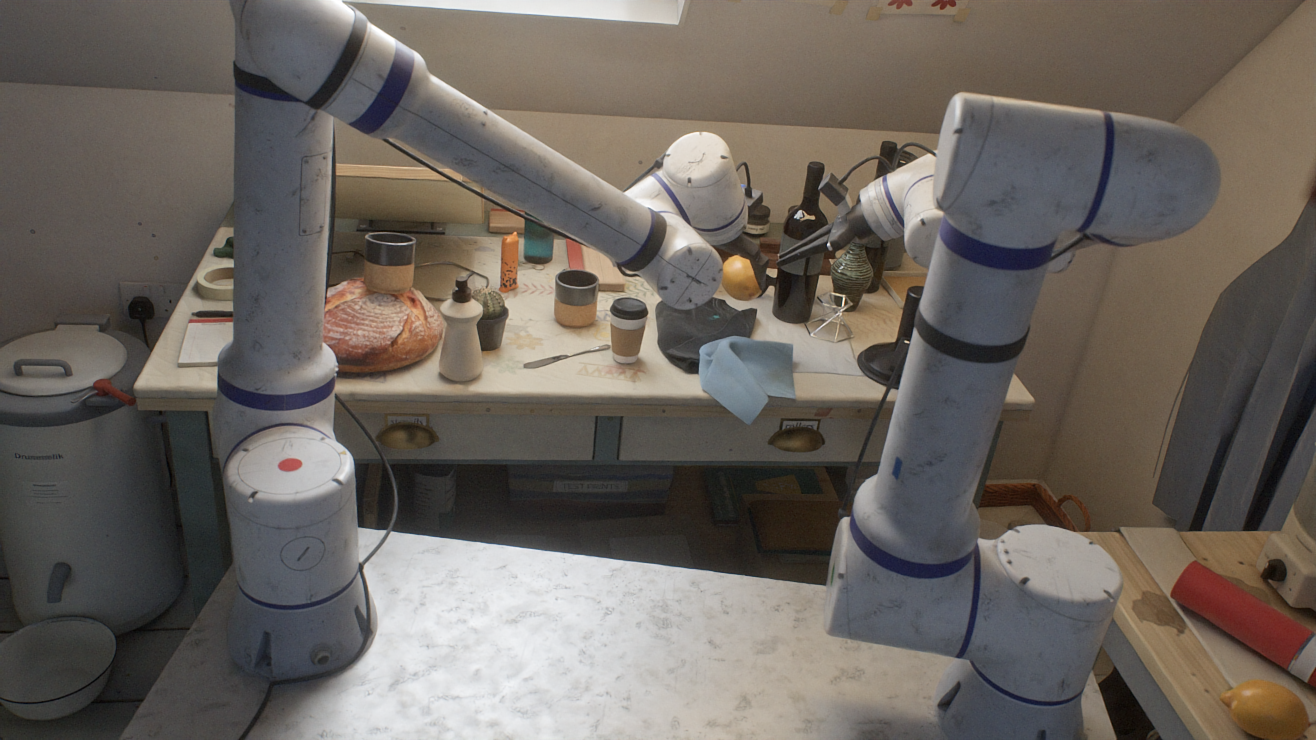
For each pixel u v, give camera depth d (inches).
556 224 57.29
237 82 53.45
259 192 55.04
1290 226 85.77
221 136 92.87
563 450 76.50
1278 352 82.62
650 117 96.71
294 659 58.35
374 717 57.40
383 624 63.19
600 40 86.22
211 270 80.84
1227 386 88.70
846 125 99.07
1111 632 68.89
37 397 85.05
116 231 95.76
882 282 91.98
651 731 58.38
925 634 55.58
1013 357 47.56
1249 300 87.39
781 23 85.04
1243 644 63.74
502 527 100.71
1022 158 42.05
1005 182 42.43
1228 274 92.85
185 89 90.35
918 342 48.75
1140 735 91.67
